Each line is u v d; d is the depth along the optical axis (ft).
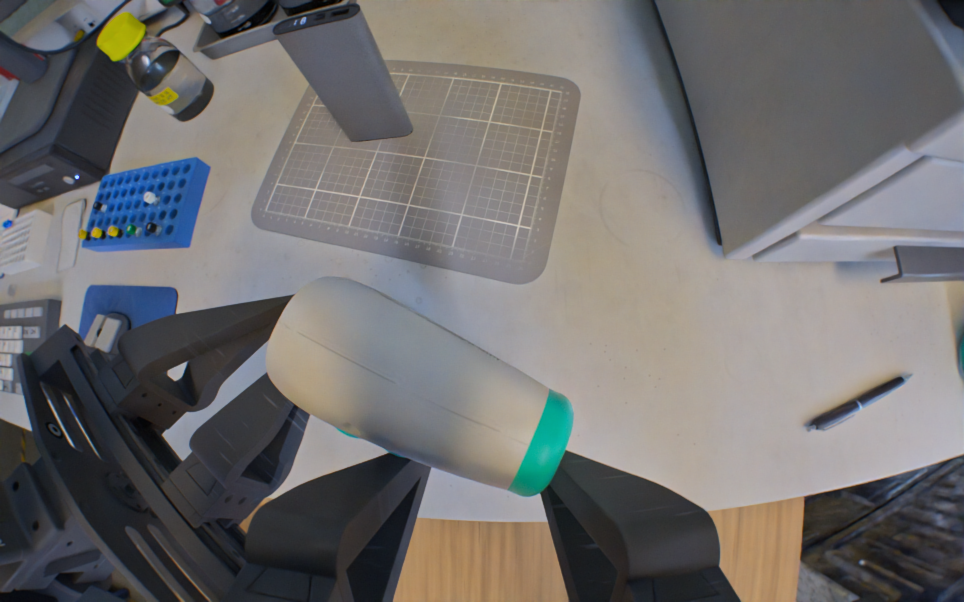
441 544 1.361
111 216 1.148
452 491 0.888
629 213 0.992
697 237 0.955
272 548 0.186
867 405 0.767
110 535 0.250
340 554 0.190
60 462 0.263
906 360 0.793
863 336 0.832
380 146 1.117
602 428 0.881
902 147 0.348
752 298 0.901
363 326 0.293
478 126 1.092
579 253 0.983
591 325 0.939
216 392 0.503
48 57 1.169
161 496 0.311
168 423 0.442
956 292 0.801
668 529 0.192
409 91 1.154
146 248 1.155
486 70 1.139
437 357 0.282
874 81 0.368
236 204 1.154
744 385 0.857
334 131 1.154
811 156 0.537
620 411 0.885
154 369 0.375
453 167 1.070
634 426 0.873
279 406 0.396
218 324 0.443
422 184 1.069
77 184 1.260
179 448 0.991
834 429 0.793
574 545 0.300
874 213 0.535
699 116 0.946
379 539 0.307
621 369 0.907
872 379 0.802
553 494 0.356
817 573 1.920
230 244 1.122
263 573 0.179
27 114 1.068
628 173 1.017
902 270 0.657
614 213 0.996
